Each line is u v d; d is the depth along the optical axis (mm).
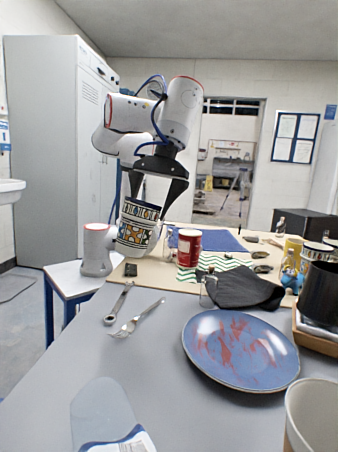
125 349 441
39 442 290
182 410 340
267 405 357
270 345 464
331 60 3296
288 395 237
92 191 2336
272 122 3575
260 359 434
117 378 382
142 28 2846
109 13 2598
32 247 2243
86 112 2069
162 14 2544
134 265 773
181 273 757
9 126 2047
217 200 7592
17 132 2047
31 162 2080
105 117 631
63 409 330
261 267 799
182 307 582
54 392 352
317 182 3424
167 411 337
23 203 2168
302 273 759
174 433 311
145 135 1003
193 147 3811
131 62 3707
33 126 2015
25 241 2242
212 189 10783
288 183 3705
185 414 335
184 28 2779
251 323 518
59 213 2134
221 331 499
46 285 1152
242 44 3044
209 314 533
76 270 1144
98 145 894
